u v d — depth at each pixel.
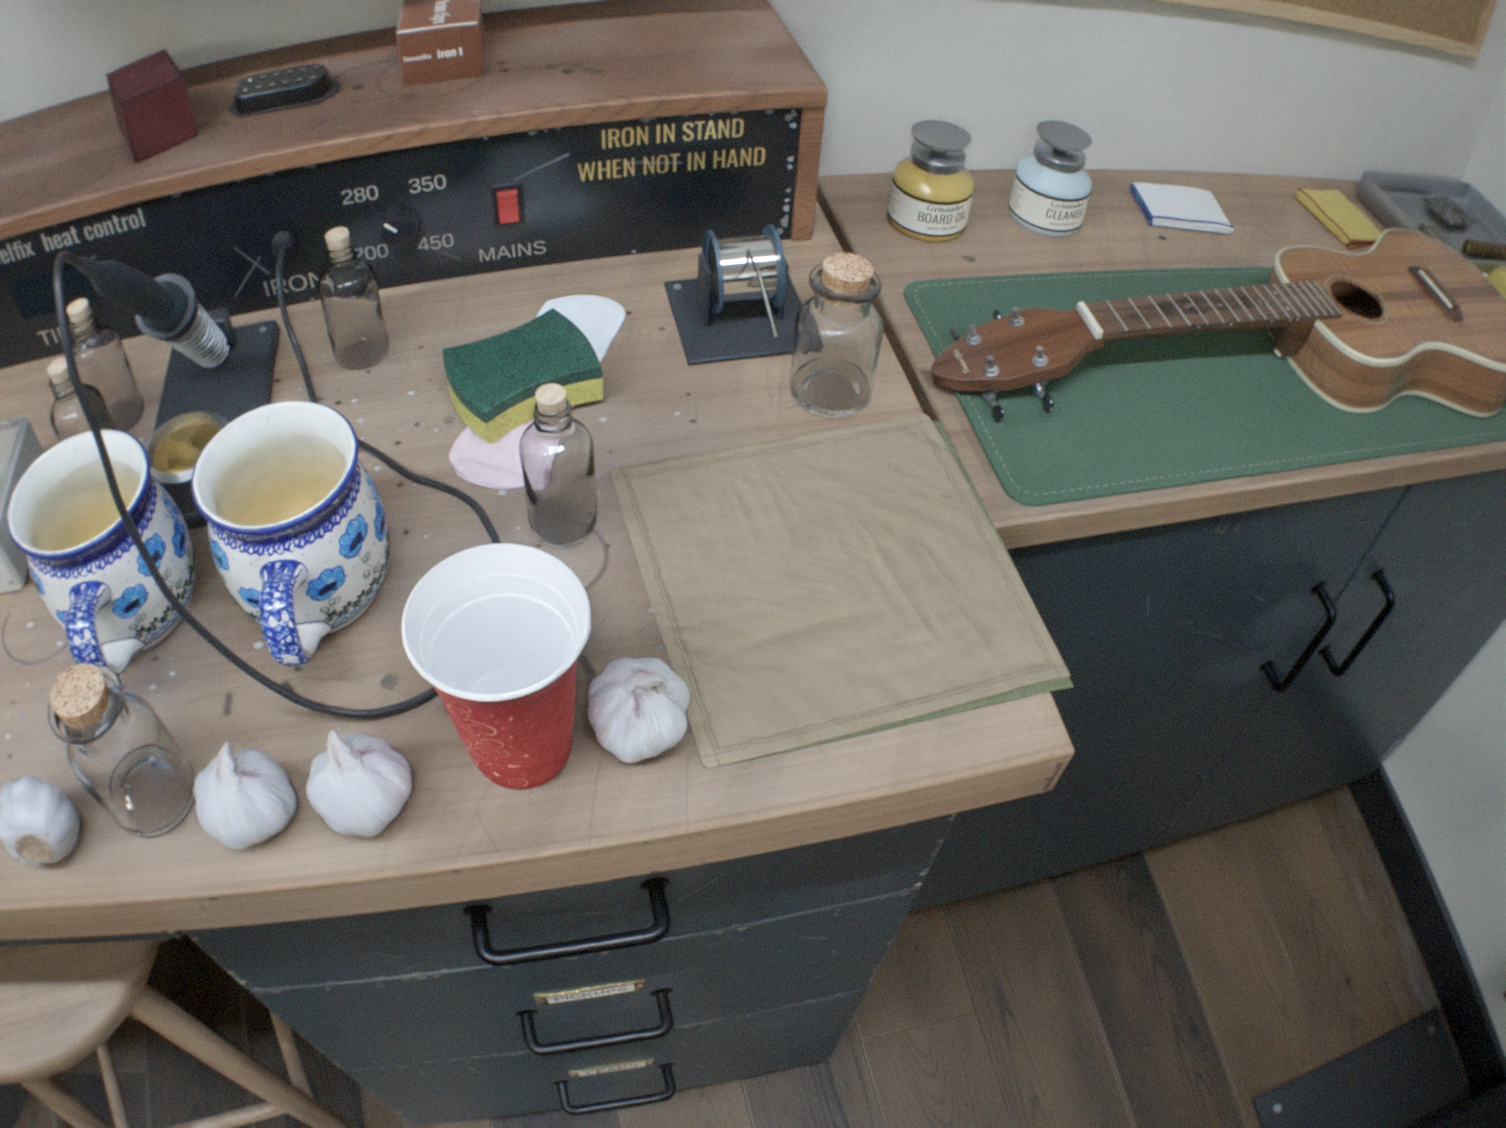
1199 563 0.851
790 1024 1.025
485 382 0.659
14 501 0.503
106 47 0.709
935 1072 1.297
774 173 0.769
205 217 0.677
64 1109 0.821
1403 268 0.861
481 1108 1.094
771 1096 1.274
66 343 0.418
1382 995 1.339
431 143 0.679
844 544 0.631
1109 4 0.892
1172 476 0.762
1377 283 0.842
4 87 0.697
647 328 0.747
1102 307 0.795
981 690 0.573
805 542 0.631
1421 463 0.802
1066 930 1.425
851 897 0.761
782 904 0.741
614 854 0.523
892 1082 1.289
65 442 0.531
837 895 0.751
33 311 0.684
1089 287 0.900
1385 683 1.196
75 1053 0.654
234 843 0.474
